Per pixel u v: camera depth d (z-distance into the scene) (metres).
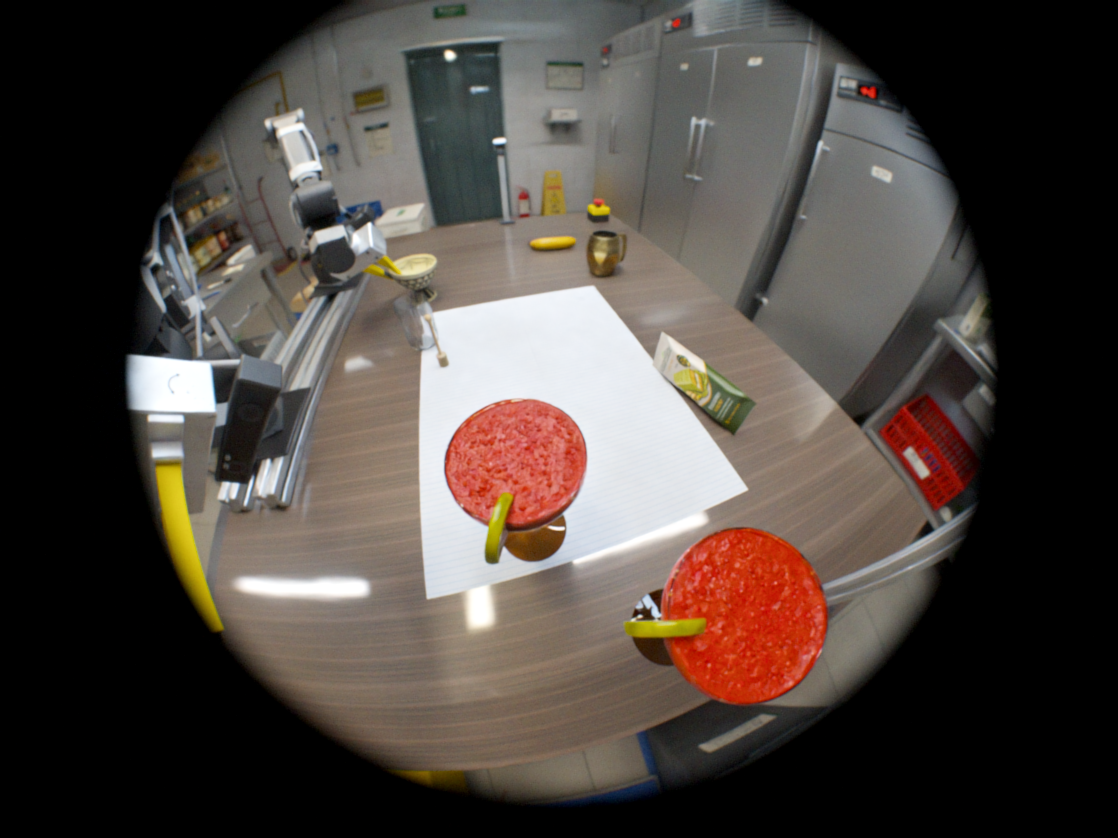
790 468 0.391
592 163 3.613
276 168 2.605
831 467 0.386
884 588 0.802
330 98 2.324
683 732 0.467
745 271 1.333
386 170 3.096
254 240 2.828
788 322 1.273
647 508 0.361
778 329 1.340
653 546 0.327
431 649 0.245
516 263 0.866
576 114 2.988
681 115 1.461
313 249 0.437
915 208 0.598
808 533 0.321
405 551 0.318
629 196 2.341
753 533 0.174
